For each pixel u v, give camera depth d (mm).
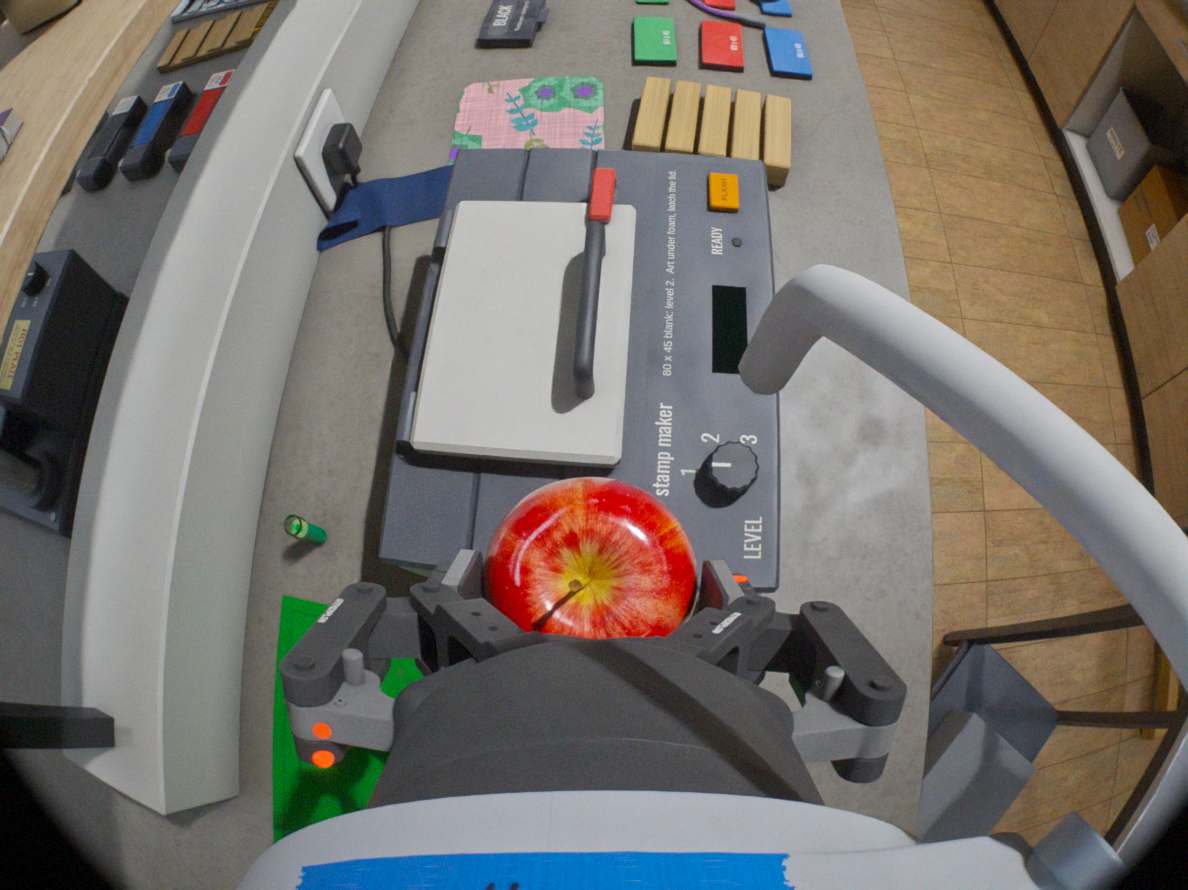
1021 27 1845
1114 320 1538
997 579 1280
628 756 65
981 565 1296
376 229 576
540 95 636
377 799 68
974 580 1283
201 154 481
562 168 458
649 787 59
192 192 463
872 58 1928
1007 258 1615
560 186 452
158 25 222
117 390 393
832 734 119
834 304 58
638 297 416
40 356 411
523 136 613
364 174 604
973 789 885
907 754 394
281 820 371
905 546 459
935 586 1285
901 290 545
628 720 73
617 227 413
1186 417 1135
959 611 1258
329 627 139
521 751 66
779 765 72
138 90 703
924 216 1665
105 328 511
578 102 631
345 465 490
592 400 369
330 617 145
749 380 83
